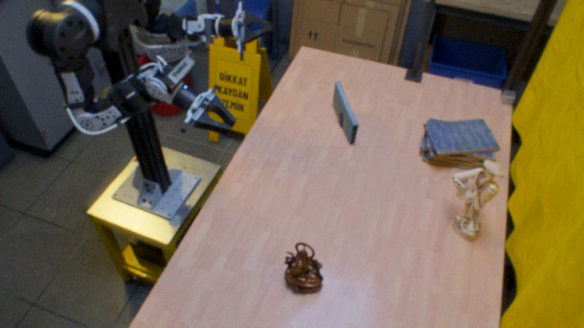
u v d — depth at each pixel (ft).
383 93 5.301
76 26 3.185
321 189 4.329
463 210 4.001
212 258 3.815
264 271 3.742
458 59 8.169
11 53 6.230
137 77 3.534
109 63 3.938
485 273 3.755
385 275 3.733
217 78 7.310
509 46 8.375
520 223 3.681
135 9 3.669
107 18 3.413
